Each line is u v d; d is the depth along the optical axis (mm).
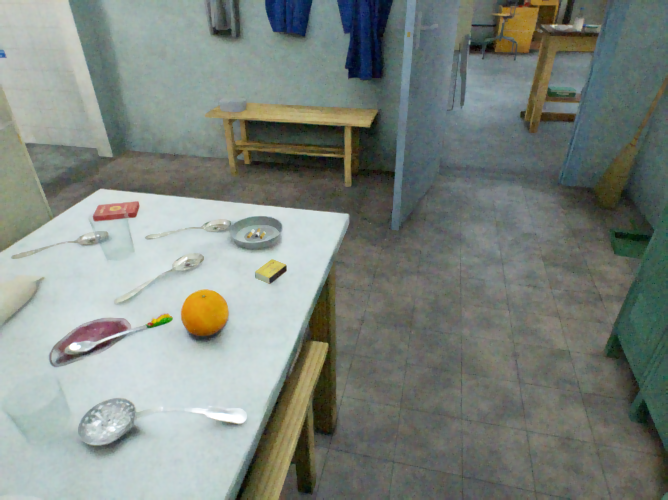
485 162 3323
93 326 758
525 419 1460
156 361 691
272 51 2952
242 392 639
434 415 1477
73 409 618
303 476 1220
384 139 3088
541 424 1443
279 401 1003
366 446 1385
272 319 769
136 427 592
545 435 1410
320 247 962
